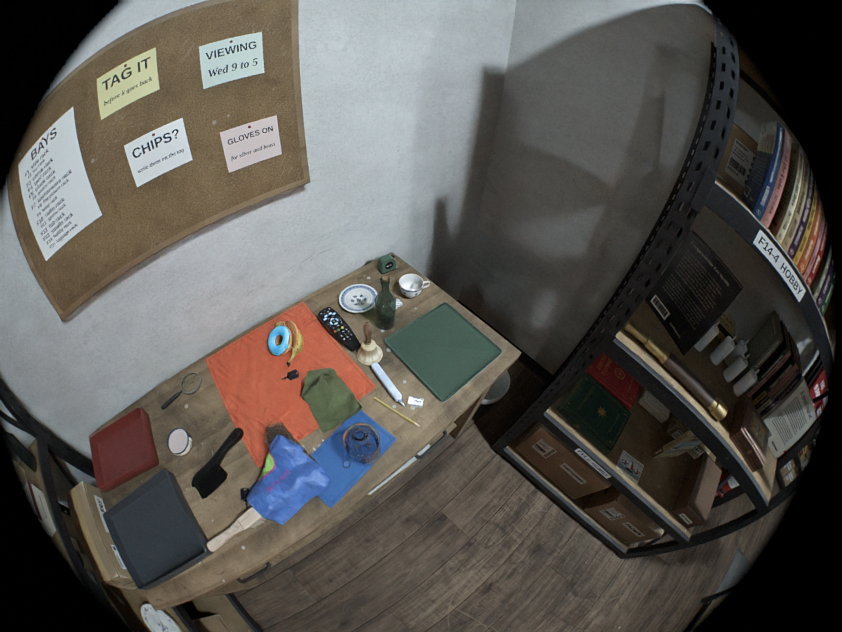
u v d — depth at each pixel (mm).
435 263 1636
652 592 782
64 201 293
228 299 860
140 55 247
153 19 196
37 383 351
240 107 516
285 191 758
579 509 1206
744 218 297
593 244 1184
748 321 667
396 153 981
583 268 1285
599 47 664
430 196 1259
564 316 1507
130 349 651
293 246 934
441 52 781
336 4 476
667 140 693
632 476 875
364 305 1053
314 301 1069
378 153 930
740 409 492
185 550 459
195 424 715
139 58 250
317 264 1059
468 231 1673
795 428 262
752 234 292
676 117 610
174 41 286
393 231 1240
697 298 608
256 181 675
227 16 326
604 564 1029
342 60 619
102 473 507
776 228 253
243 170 629
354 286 1105
